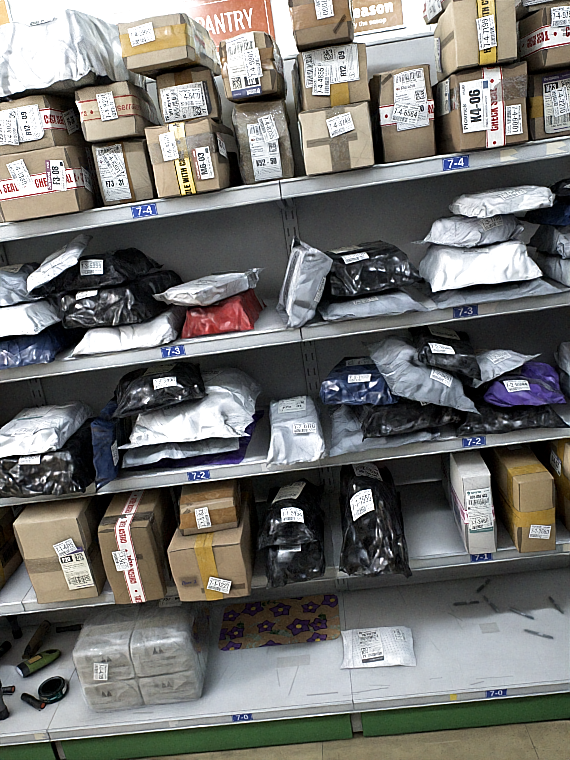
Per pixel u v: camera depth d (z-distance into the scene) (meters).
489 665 1.907
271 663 2.047
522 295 1.541
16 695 2.079
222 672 2.041
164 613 1.993
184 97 1.491
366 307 1.579
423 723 1.899
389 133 1.518
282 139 1.531
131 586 1.761
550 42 1.378
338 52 1.440
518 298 1.570
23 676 2.129
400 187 1.921
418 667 1.940
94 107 1.470
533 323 2.033
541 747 1.816
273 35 3.910
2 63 1.430
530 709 1.873
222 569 1.714
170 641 1.874
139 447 1.732
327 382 1.721
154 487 1.749
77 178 1.502
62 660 2.207
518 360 1.674
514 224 1.570
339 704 1.857
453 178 1.909
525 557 1.782
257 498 2.246
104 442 1.645
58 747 1.991
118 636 1.922
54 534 1.771
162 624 1.943
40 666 2.167
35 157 1.464
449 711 1.883
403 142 1.523
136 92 1.520
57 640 2.313
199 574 1.721
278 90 1.475
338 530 1.987
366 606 2.241
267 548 1.783
